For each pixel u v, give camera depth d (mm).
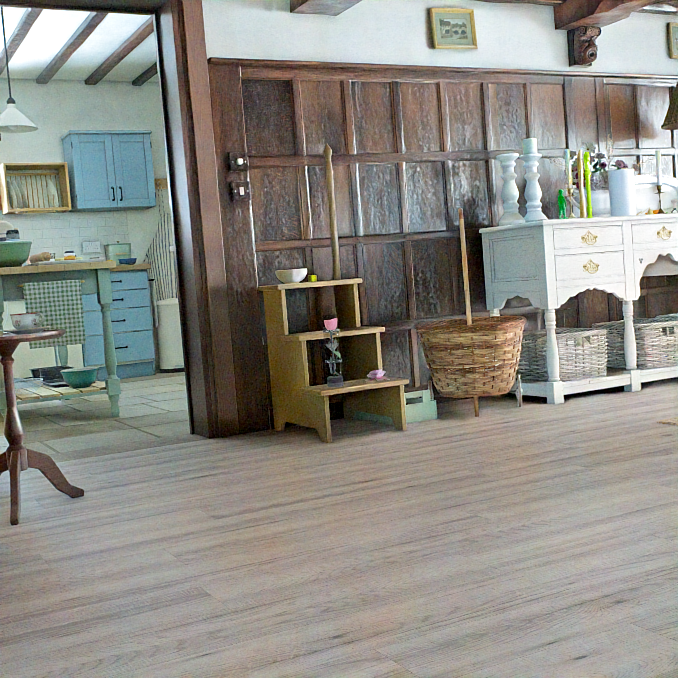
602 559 2145
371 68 4646
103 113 8268
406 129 4784
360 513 2738
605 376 4746
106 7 4264
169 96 4342
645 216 4756
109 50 7258
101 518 2930
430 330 4297
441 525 2540
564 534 2365
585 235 4607
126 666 1742
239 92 4360
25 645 1890
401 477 3181
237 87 4355
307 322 4554
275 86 4455
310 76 4522
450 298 4927
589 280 4626
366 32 4690
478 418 4306
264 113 4432
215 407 4338
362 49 4682
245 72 4370
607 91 5386
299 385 4146
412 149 4802
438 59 4886
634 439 3522
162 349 8088
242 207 4378
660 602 1852
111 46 7147
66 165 7855
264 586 2142
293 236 4512
